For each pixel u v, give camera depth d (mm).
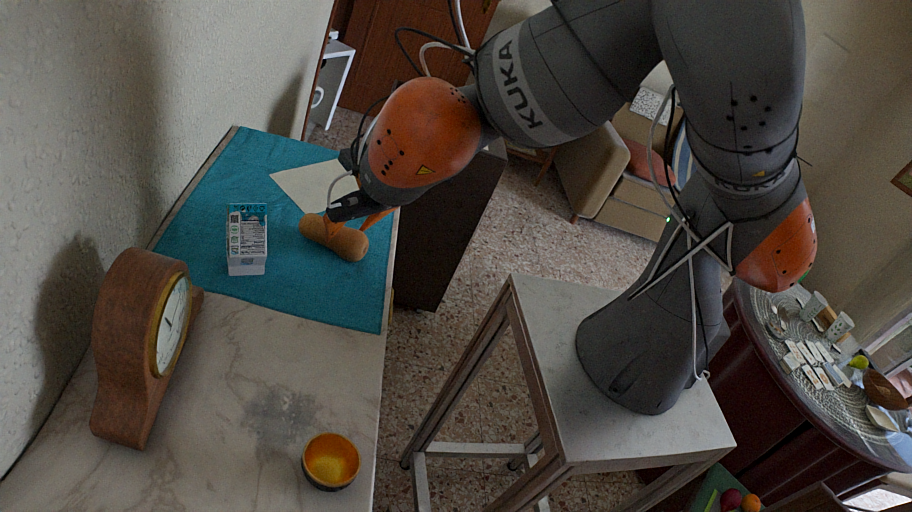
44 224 396
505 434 1671
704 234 667
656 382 760
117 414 454
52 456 425
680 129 3061
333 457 569
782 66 273
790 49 268
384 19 2747
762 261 567
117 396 461
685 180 3085
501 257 2471
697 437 783
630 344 768
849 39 2836
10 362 377
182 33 606
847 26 2776
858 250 3177
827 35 2829
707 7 289
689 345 724
